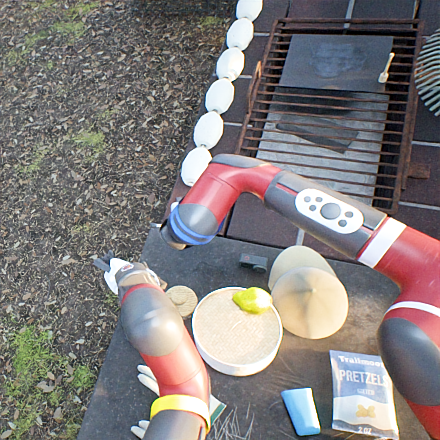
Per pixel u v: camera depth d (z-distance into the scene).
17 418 1.938
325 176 1.823
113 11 2.949
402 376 0.726
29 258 2.283
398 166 1.429
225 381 1.311
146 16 2.838
